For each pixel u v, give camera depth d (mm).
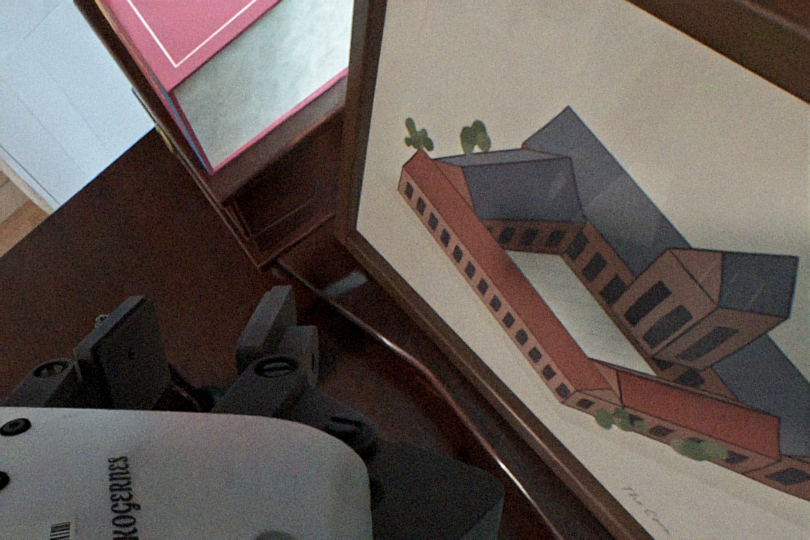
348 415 98
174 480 73
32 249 592
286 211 375
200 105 285
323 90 305
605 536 285
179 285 501
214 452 78
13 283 594
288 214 378
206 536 62
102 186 567
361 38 243
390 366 405
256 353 119
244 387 108
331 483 69
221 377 463
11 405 124
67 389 132
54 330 555
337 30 279
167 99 291
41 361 553
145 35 281
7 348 578
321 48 284
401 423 394
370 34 239
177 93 273
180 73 266
